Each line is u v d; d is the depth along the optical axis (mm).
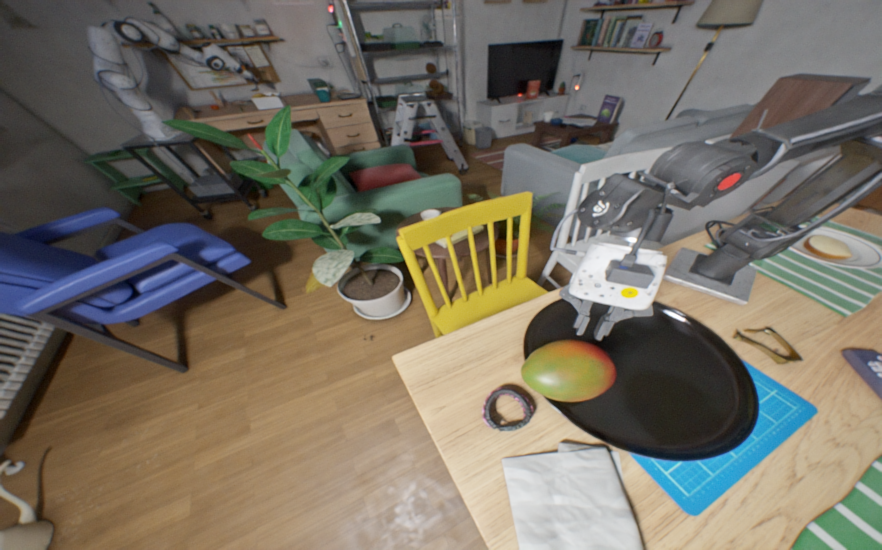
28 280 778
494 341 521
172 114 2303
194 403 1114
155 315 1470
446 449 392
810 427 397
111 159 2188
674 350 489
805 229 427
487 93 3096
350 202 1246
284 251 1855
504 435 402
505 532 326
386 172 1590
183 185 2720
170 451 988
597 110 3220
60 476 943
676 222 1533
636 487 353
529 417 398
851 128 255
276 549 793
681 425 399
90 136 2201
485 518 336
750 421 389
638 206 286
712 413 409
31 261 804
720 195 292
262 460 958
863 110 272
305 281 1628
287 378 1180
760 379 448
